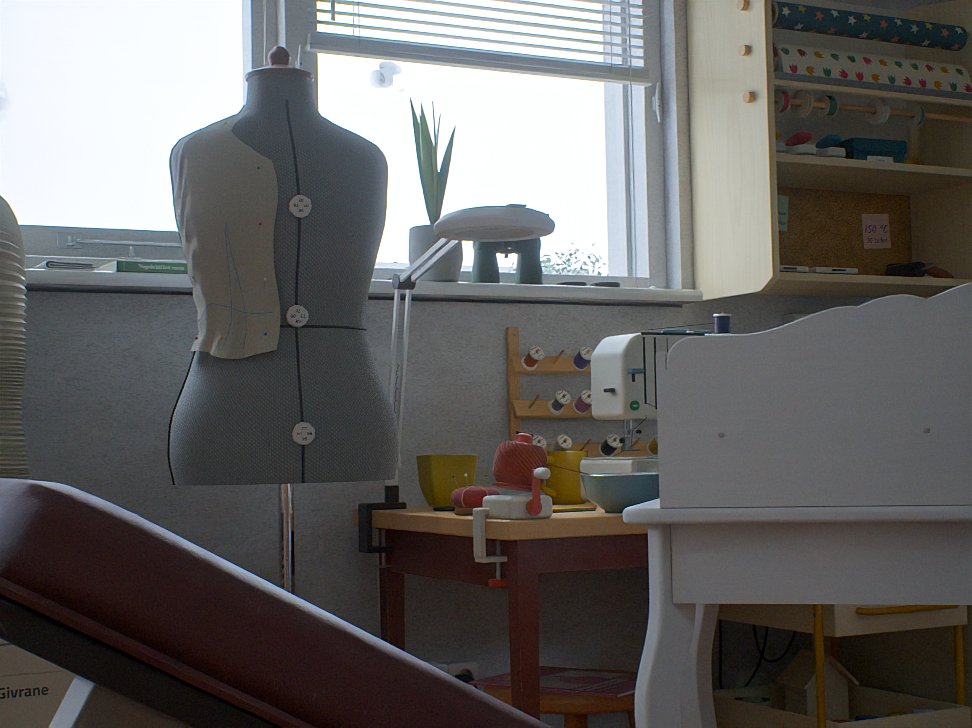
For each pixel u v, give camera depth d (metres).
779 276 2.981
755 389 1.890
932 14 3.413
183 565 0.546
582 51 3.162
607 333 3.105
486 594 2.949
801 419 1.875
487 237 2.493
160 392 2.684
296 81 2.444
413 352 2.908
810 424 1.872
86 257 2.691
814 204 3.346
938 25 3.257
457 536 2.529
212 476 2.322
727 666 3.193
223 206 2.328
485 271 2.961
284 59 2.473
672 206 3.223
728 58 3.103
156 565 0.540
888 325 1.854
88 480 2.619
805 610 2.704
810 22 3.098
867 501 1.851
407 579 2.876
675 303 3.156
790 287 3.141
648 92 3.243
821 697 2.647
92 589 0.531
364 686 0.568
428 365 2.920
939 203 3.391
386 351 2.883
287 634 0.558
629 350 2.633
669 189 3.233
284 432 2.328
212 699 0.551
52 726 0.633
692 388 1.909
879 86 3.124
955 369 1.833
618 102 3.304
